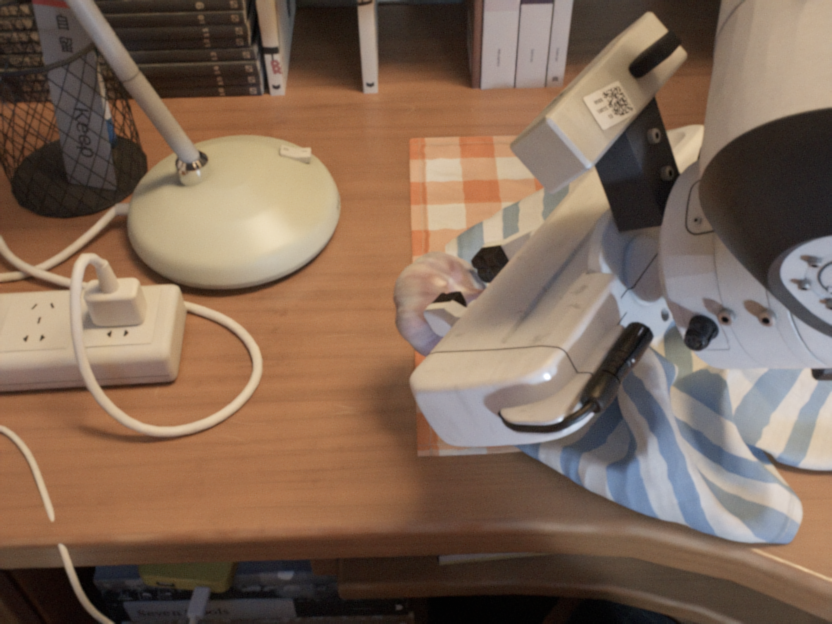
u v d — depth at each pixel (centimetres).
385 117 75.5
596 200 44.7
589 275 38.5
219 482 52.2
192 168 62.0
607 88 34.4
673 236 34.5
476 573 62.0
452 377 37.1
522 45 74.9
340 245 65.2
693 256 33.8
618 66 35.1
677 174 37.4
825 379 36.2
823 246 23.0
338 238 65.7
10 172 69.7
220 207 61.7
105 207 68.1
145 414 55.5
